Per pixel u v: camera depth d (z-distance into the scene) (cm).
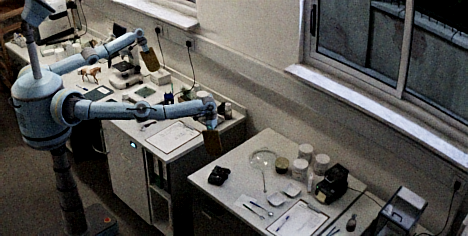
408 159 215.9
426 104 205.1
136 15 394.3
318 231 233.1
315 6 247.8
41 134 284.9
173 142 315.4
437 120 198.5
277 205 252.2
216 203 275.8
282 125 305.7
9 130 520.0
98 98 371.9
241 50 311.6
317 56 262.4
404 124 208.8
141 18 389.9
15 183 443.5
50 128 283.8
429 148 192.7
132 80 382.0
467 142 182.3
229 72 331.6
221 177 275.1
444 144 189.4
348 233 226.9
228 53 317.4
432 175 202.2
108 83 392.3
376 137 233.0
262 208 253.5
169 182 326.5
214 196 269.0
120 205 402.6
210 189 274.2
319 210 243.5
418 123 207.2
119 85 378.7
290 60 276.8
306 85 267.8
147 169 334.7
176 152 307.1
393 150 224.3
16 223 398.6
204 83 361.9
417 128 204.1
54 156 311.3
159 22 370.9
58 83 280.6
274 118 310.0
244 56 305.9
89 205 407.3
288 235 234.6
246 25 297.5
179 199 325.7
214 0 313.4
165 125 333.4
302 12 255.7
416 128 204.2
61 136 291.1
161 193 332.9
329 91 244.1
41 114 277.7
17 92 276.6
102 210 365.8
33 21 261.1
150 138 322.3
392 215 191.2
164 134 324.0
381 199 248.2
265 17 280.1
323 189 247.4
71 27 465.6
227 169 280.0
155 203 354.7
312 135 284.5
